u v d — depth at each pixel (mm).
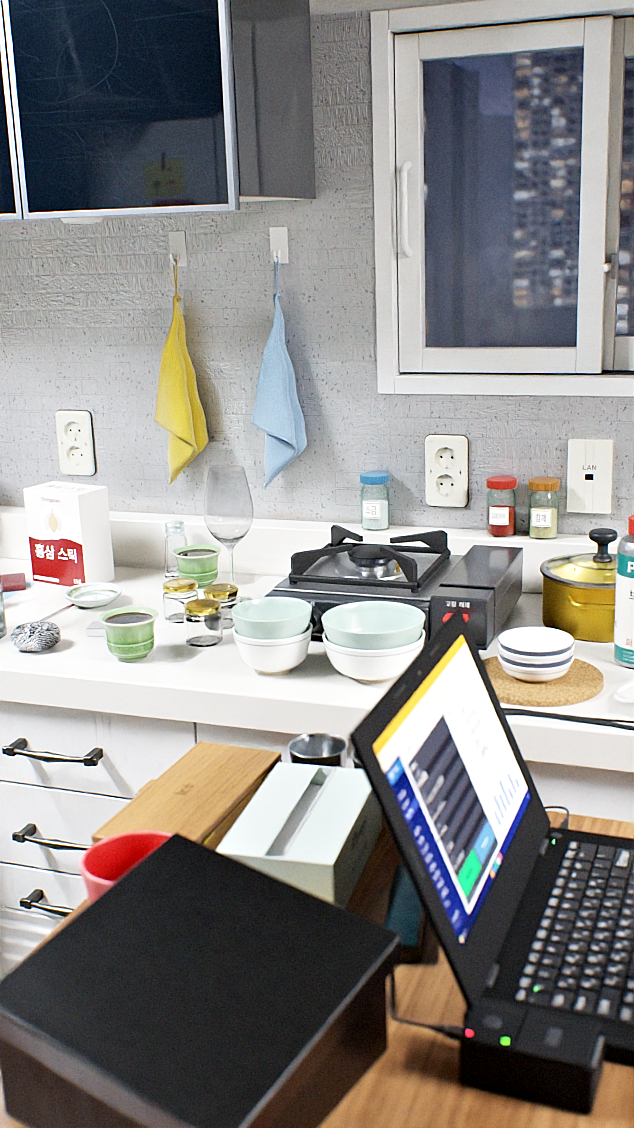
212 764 1449
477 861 1142
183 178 1692
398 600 1730
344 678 1629
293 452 2059
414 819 1053
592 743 1441
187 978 912
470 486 2023
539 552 1951
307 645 1642
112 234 2121
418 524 2073
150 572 2179
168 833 1211
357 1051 972
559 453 1957
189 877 1014
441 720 1177
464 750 1203
